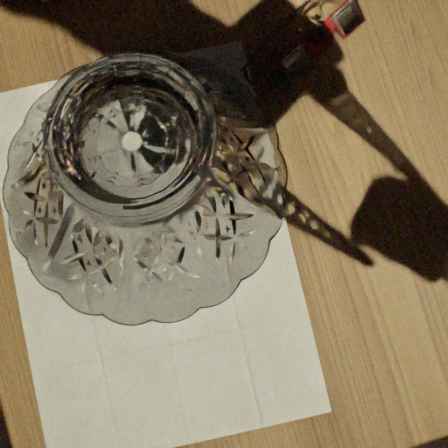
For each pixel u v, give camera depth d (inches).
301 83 31.81
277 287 30.31
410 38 32.15
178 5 32.45
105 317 30.14
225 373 29.73
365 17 32.32
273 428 29.37
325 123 31.50
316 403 29.51
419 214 30.81
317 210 30.86
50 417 29.46
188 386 29.65
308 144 31.34
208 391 29.62
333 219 30.79
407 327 30.02
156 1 32.49
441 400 29.51
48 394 29.61
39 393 29.62
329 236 30.67
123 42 32.16
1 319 30.14
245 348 29.90
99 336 30.00
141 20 32.34
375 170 31.14
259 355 29.85
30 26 32.32
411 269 30.42
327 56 32.01
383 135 31.40
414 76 31.85
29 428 29.39
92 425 29.40
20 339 30.00
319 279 30.37
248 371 29.74
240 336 29.98
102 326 30.07
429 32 32.20
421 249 30.56
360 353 29.85
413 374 29.70
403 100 31.66
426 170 31.13
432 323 30.04
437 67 31.92
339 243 30.62
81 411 29.50
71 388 29.65
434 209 30.85
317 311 30.15
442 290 30.27
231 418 29.43
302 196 30.96
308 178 31.09
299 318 30.10
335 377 29.70
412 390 29.59
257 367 29.77
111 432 29.35
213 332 30.02
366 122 31.50
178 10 32.41
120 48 32.12
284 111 31.59
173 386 29.66
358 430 29.33
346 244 30.61
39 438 29.33
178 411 29.49
